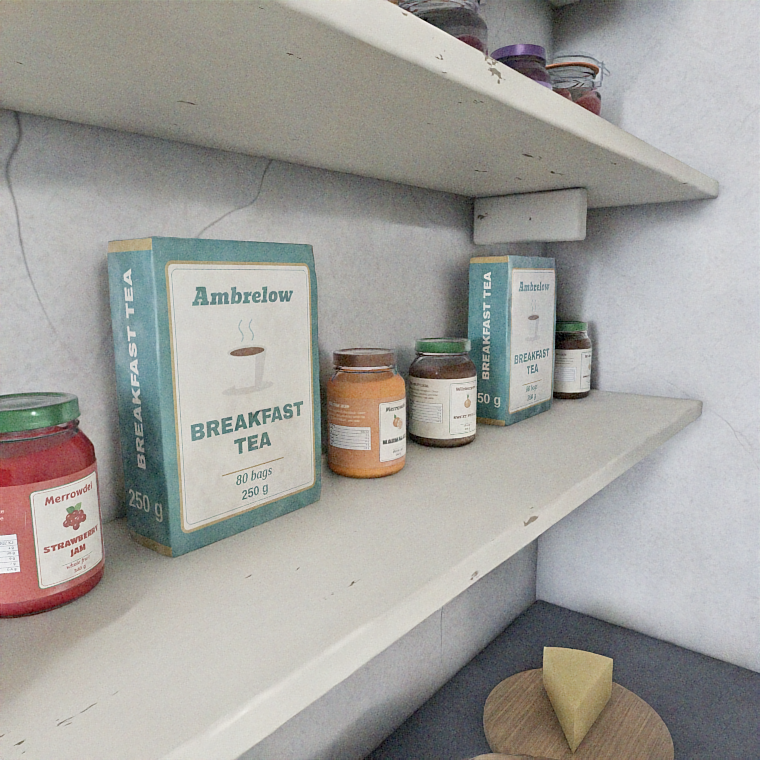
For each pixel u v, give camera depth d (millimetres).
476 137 465
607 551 1007
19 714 252
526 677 839
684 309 886
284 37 271
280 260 437
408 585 355
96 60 297
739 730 765
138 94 351
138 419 392
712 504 894
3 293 393
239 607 333
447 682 863
